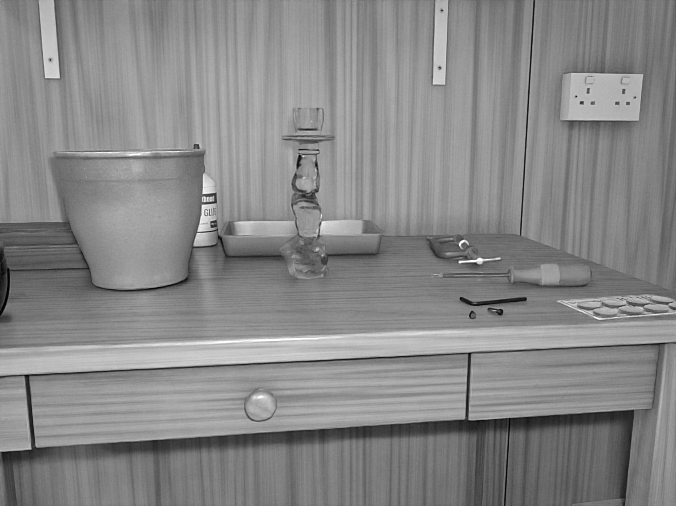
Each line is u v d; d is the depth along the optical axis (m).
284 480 1.272
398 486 1.314
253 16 1.096
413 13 1.136
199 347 0.579
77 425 0.611
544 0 1.168
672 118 1.250
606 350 0.684
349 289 0.772
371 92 1.152
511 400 0.678
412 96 1.164
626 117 1.201
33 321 0.636
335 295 0.743
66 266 0.880
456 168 1.203
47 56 1.054
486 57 1.171
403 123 1.171
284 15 1.104
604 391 0.693
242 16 1.094
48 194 1.101
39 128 1.079
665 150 1.261
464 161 1.203
